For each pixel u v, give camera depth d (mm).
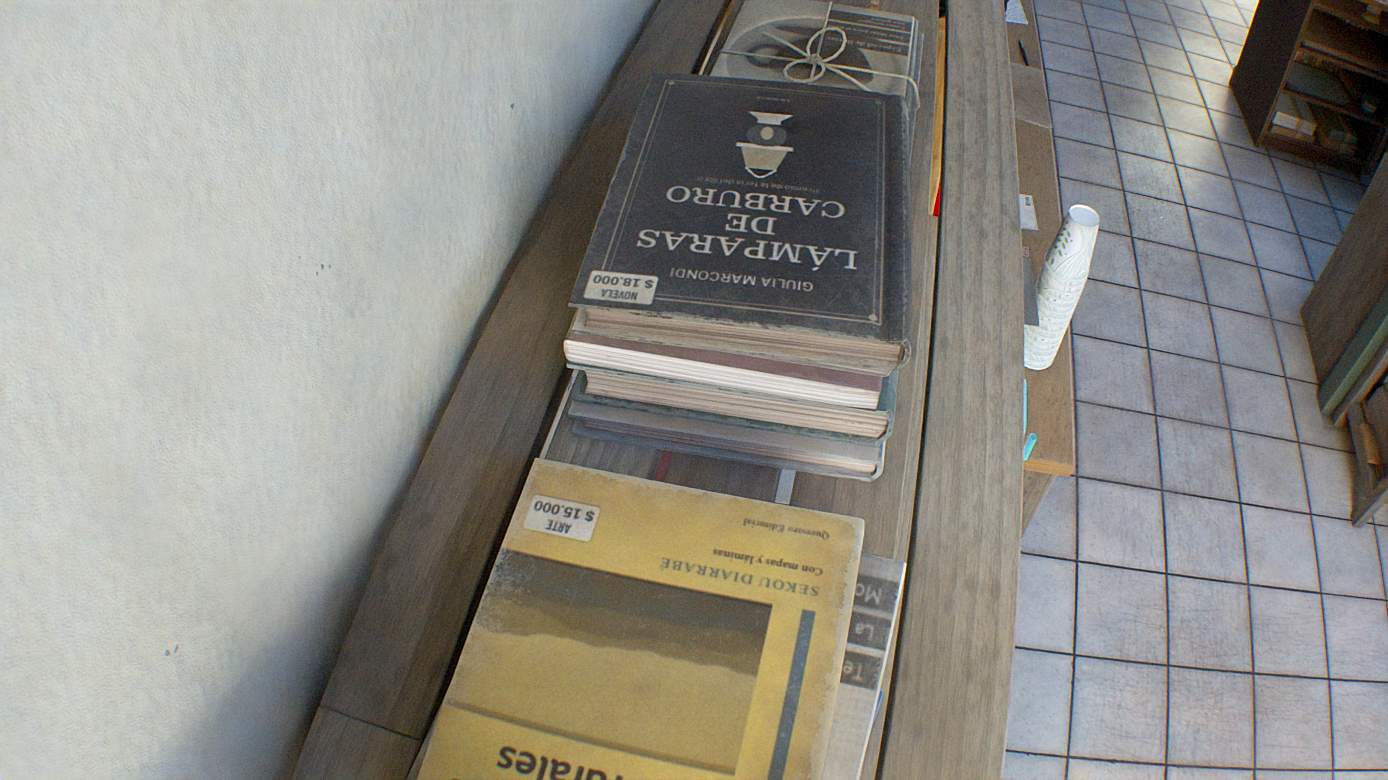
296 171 291
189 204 237
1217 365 2764
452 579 382
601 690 307
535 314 478
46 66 167
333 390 345
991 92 614
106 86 190
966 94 611
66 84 175
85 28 176
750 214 390
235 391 278
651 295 360
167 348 239
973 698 346
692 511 353
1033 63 2237
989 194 541
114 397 218
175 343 243
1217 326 2876
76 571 206
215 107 239
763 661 314
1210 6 4505
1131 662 2135
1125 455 2546
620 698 305
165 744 249
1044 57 3949
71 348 197
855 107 442
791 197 397
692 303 357
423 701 346
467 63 406
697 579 335
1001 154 567
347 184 327
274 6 254
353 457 369
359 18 306
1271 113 3425
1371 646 2085
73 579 205
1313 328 2801
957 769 327
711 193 399
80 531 207
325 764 326
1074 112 3661
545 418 439
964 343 464
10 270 170
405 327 399
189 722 264
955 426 432
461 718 299
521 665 313
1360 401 2471
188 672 263
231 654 289
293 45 270
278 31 260
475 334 483
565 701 305
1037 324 1376
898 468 417
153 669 243
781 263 371
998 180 550
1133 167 3428
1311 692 2023
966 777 325
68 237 189
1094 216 1347
